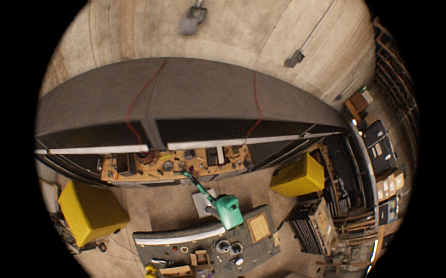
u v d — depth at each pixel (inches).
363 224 32.21
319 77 42.75
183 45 23.19
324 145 130.23
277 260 67.74
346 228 49.85
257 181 113.07
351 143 82.67
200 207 73.71
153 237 38.28
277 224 92.85
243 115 20.84
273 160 78.16
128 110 13.32
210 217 81.15
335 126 51.80
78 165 19.05
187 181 70.34
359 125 52.51
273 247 53.67
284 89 36.99
